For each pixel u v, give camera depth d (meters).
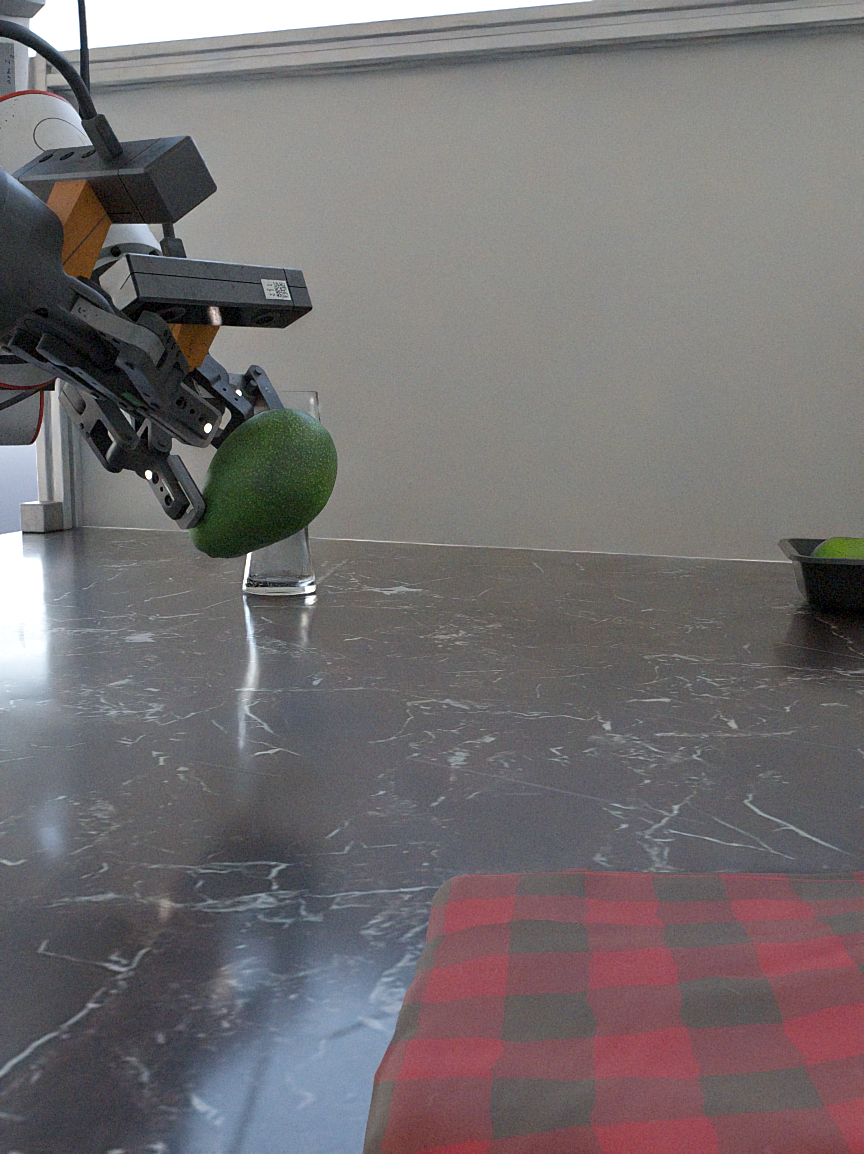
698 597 0.989
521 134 1.226
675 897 0.354
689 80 1.166
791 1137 0.206
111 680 0.680
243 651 0.761
